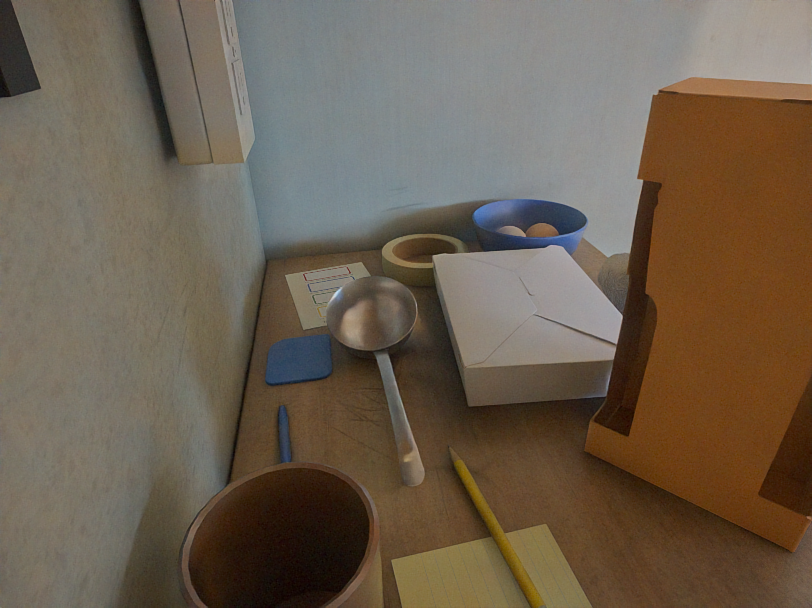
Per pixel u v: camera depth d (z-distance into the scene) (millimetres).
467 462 372
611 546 310
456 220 715
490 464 369
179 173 332
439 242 673
